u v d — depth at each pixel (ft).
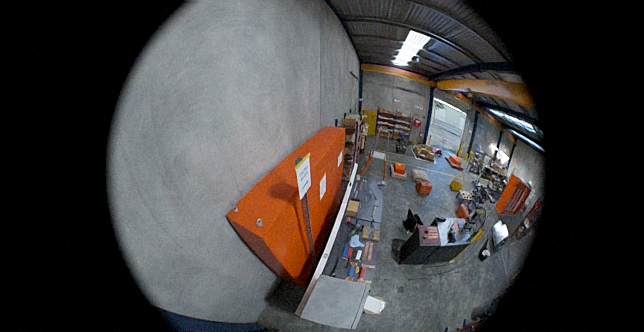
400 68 19.633
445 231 5.486
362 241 6.038
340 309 2.177
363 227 6.615
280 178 3.999
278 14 1.951
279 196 3.357
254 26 1.649
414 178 15.012
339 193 10.901
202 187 2.113
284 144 5.219
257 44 2.220
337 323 1.758
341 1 3.670
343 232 6.555
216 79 1.725
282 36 2.867
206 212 2.216
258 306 3.703
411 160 19.507
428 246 5.134
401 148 22.483
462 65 5.940
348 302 2.364
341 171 9.857
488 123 13.058
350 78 15.110
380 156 13.656
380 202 8.267
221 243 2.599
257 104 3.324
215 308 1.323
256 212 2.858
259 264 4.322
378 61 20.313
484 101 10.040
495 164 11.594
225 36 1.159
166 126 0.939
